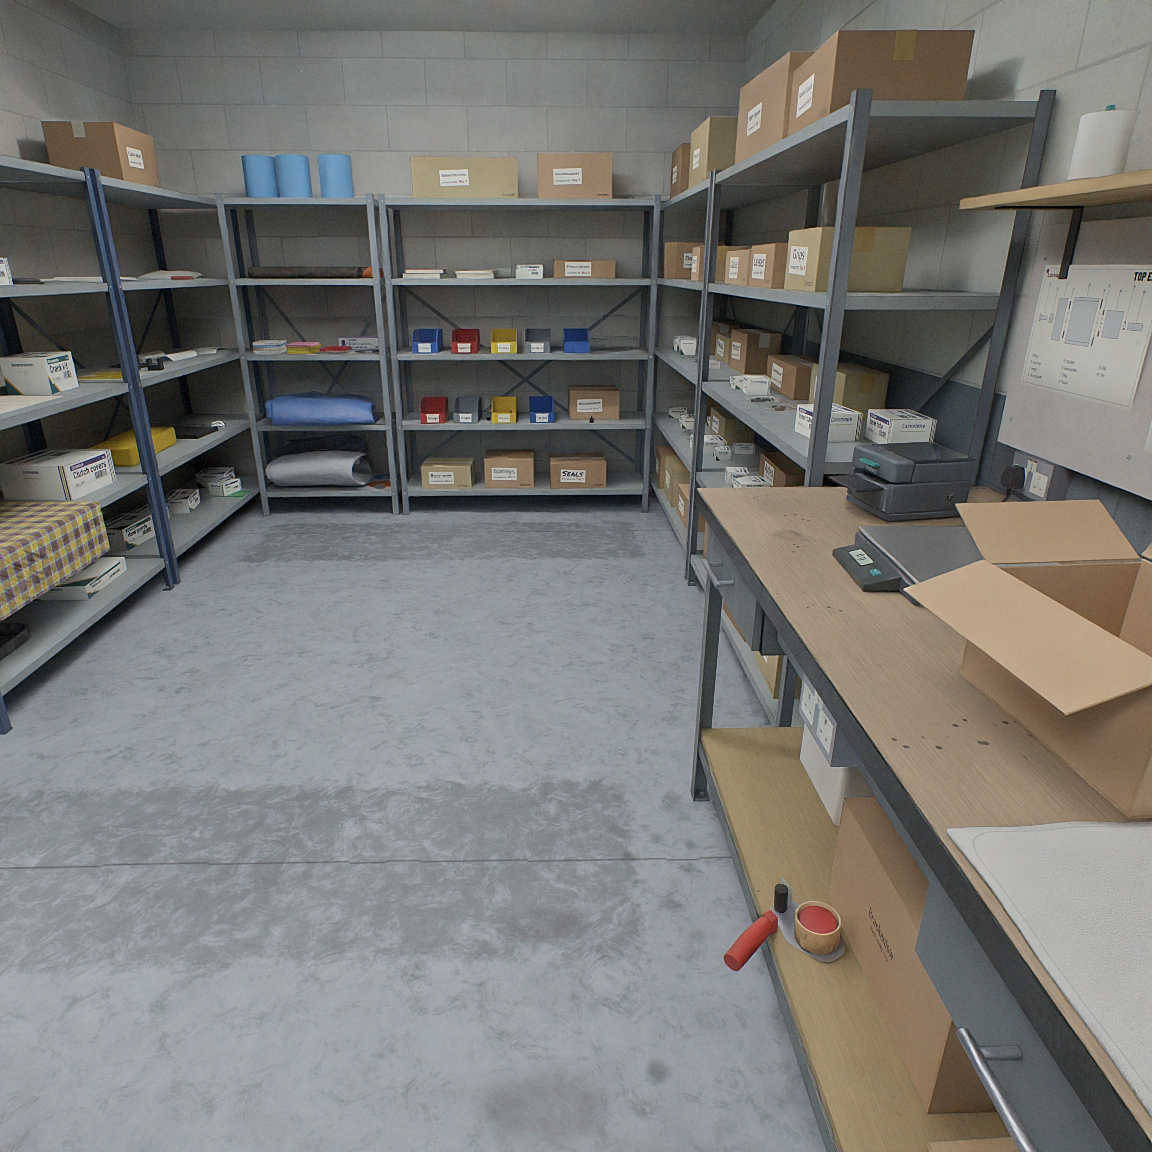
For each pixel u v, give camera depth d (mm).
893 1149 1125
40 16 3501
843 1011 1333
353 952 1714
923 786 821
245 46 4198
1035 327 1722
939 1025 1131
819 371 1905
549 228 4577
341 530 4454
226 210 4493
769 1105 1402
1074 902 663
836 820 1771
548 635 3188
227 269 4193
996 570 955
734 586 1618
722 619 2990
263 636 3177
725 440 3849
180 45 4188
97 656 3013
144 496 4371
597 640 3146
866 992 1368
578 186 4134
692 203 4004
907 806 812
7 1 3285
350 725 2561
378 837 2059
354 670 2910
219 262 4596
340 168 4071
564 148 4423
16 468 3023
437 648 3078
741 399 2905
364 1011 1578
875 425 2192
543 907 1835
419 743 2465
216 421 4462
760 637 1480
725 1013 1574
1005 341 1897
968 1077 1143
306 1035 1529
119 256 4136
